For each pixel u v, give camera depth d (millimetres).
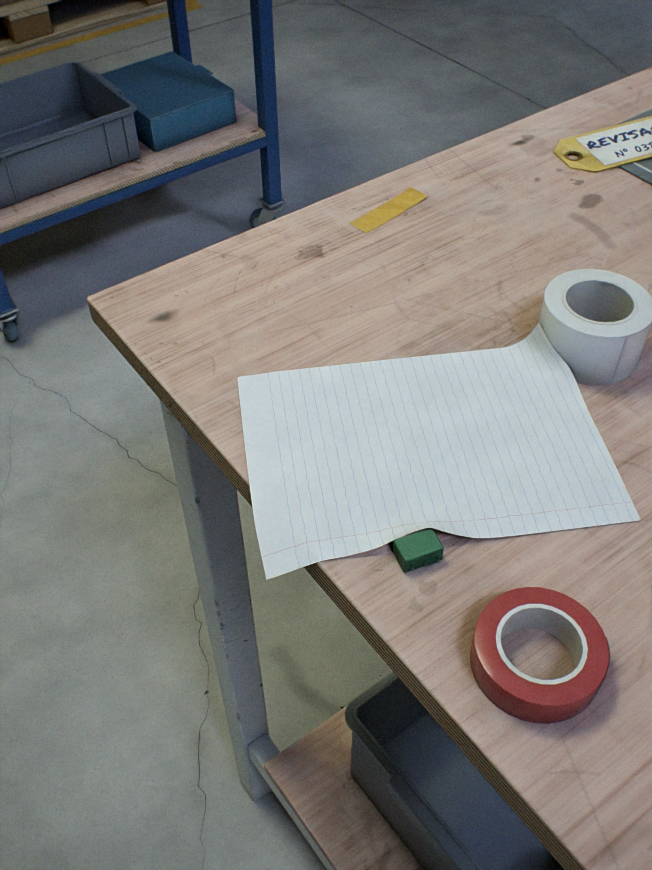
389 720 1033
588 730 392
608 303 559
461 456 503
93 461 1704
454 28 3086
